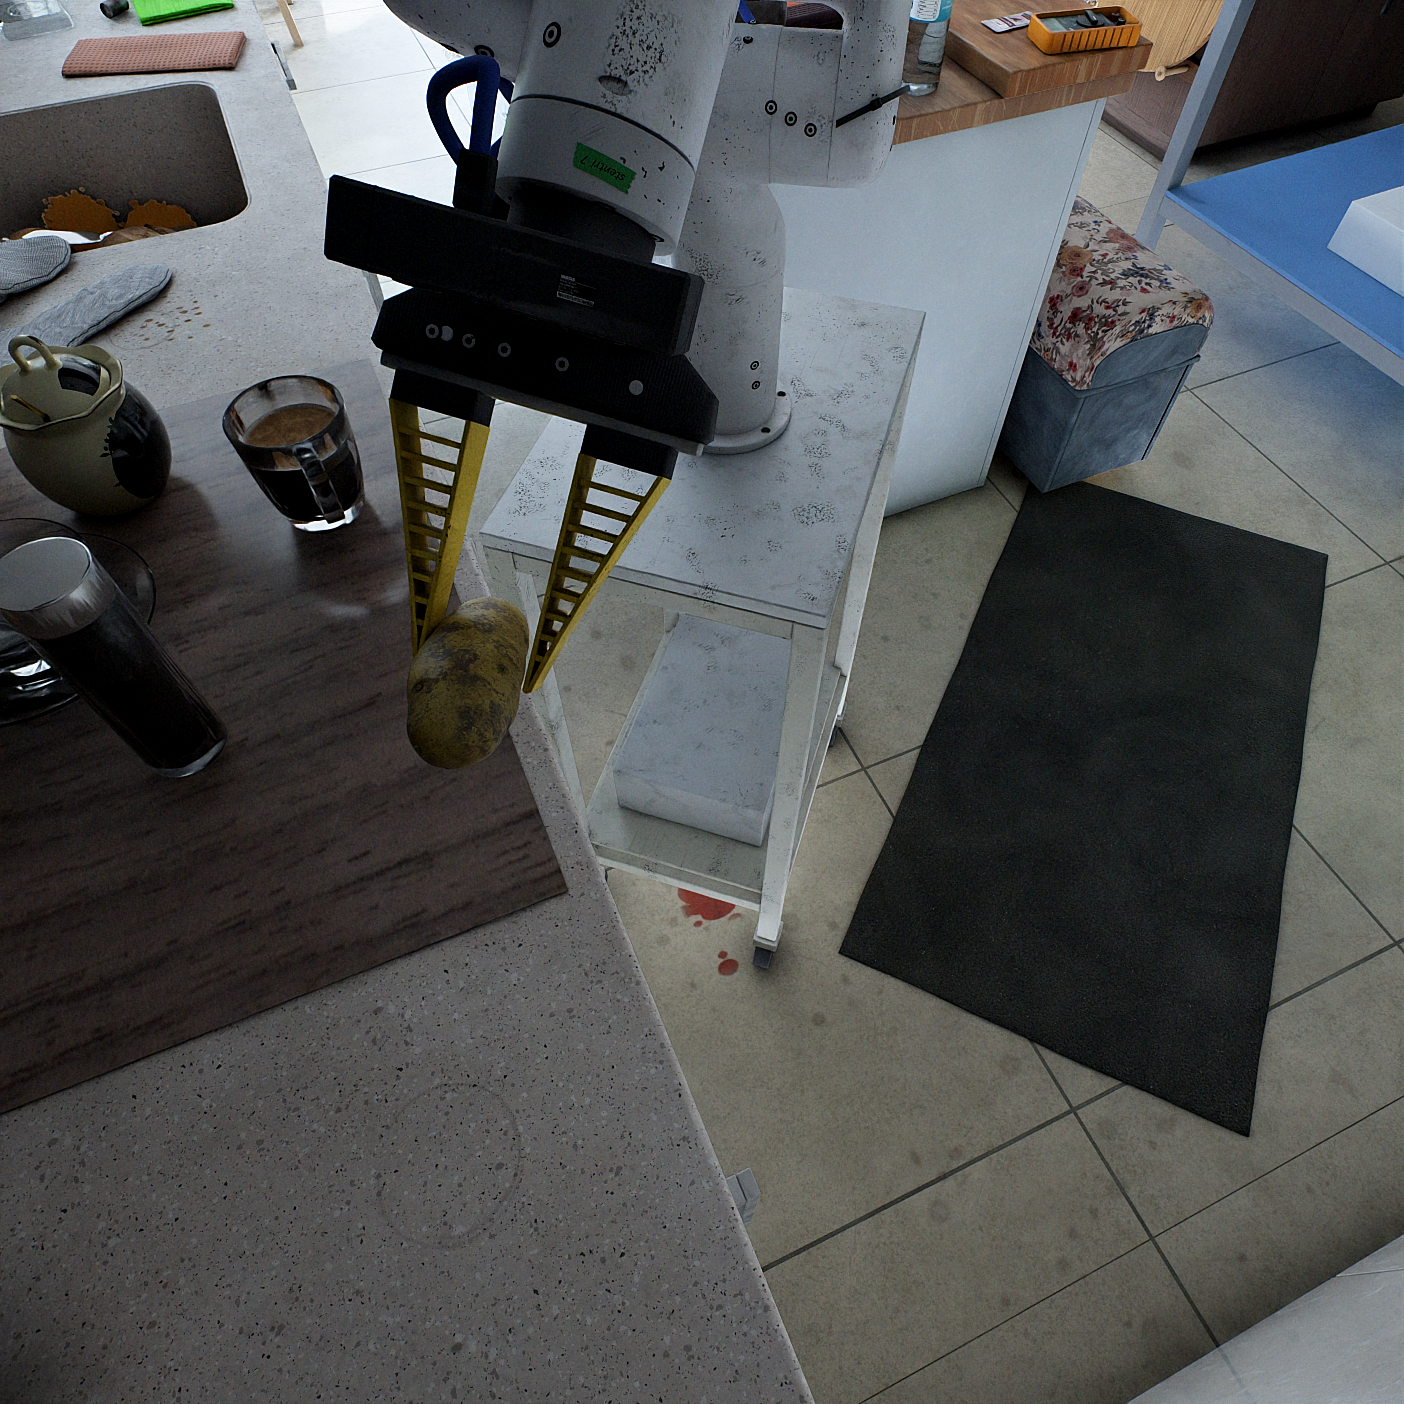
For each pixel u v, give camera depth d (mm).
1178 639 1772
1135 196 2696
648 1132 461
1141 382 1780
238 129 1048
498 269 307
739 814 1232
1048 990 1396
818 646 781
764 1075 1332
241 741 589
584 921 522
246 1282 425
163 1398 402
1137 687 1709
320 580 665
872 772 1613
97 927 520
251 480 724
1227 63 2052
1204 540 1918
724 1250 432
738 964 1423
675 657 1352
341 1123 463
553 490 831
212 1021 490
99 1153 456
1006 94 1285
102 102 1098
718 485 834
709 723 1288
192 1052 483
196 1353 410
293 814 559
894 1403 1120
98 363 657
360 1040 486
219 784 571
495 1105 468
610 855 1304
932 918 1460
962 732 1655
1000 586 1848
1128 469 2045
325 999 498
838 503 821
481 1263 430
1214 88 2089
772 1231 1222
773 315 780
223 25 1209
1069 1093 1317
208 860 542
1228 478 2028
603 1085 473
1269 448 2083
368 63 3202
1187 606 1818
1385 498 1992
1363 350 1971
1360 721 1671
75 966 507
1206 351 2283
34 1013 493
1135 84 2803
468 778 573
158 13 1213
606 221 351
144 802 564
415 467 403
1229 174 2303
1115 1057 1341
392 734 591
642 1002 497
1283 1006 1386
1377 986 1402
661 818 1318
